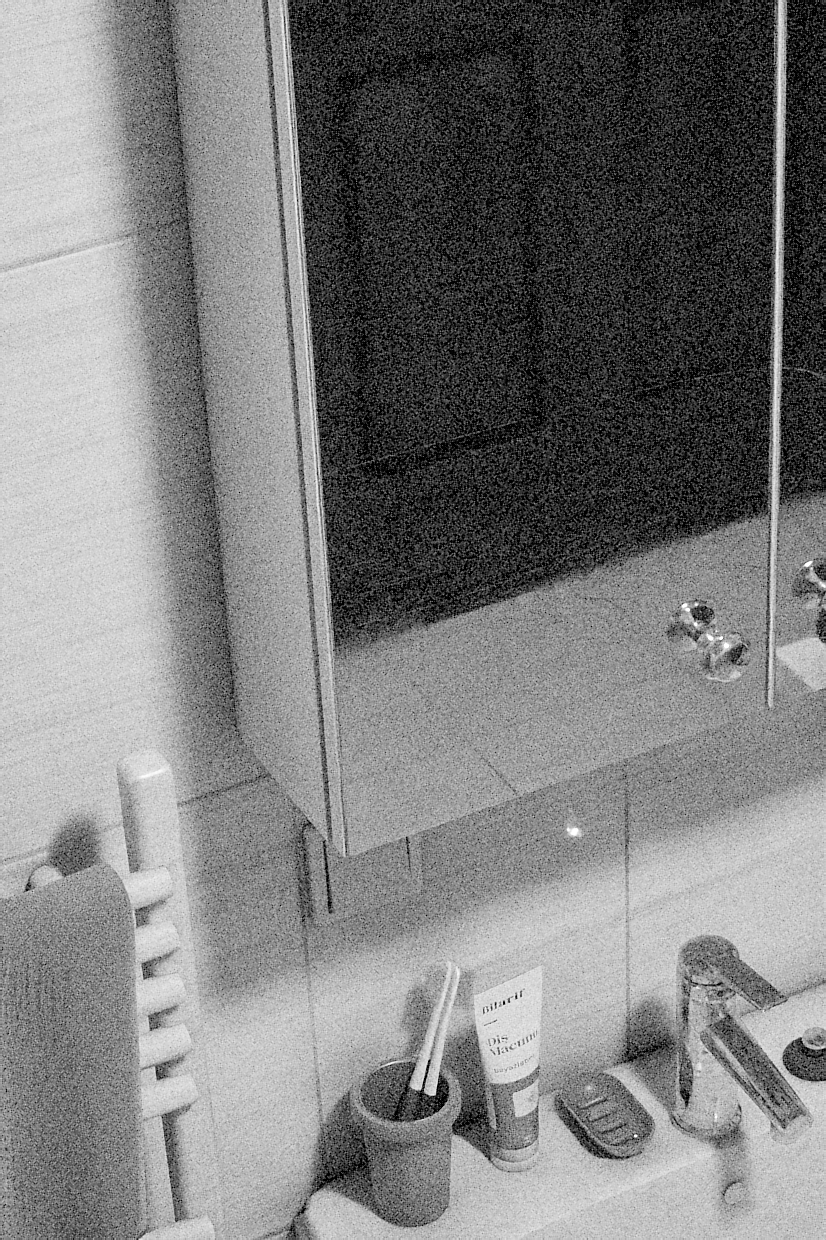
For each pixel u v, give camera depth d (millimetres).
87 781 1919
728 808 2201
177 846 1860
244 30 1592
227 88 1639
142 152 1723
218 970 2047
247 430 1769
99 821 1939
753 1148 2208
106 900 1832
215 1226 2033
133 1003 1877
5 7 1640
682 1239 2212
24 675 1858
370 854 2044
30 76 1667
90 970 1846
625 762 2130
